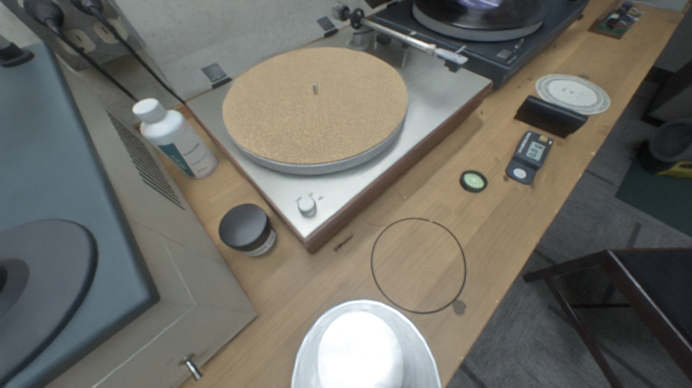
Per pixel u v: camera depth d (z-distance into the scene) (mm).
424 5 514
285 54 420
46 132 185
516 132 427
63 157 169
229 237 261
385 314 211
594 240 1172
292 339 262
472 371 905
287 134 305
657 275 657
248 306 251
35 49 265
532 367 906
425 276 294
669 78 1729
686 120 1187
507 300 1037
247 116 328
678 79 1564
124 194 182
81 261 121
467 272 295
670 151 1255
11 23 299
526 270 1104
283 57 414
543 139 389
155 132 303
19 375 99
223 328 216
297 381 158
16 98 212
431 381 159
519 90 495
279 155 285
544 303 1025
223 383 243
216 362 253
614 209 1261
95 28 318
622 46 577
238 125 318
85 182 156
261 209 280
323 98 346
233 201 366
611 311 1000
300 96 351
